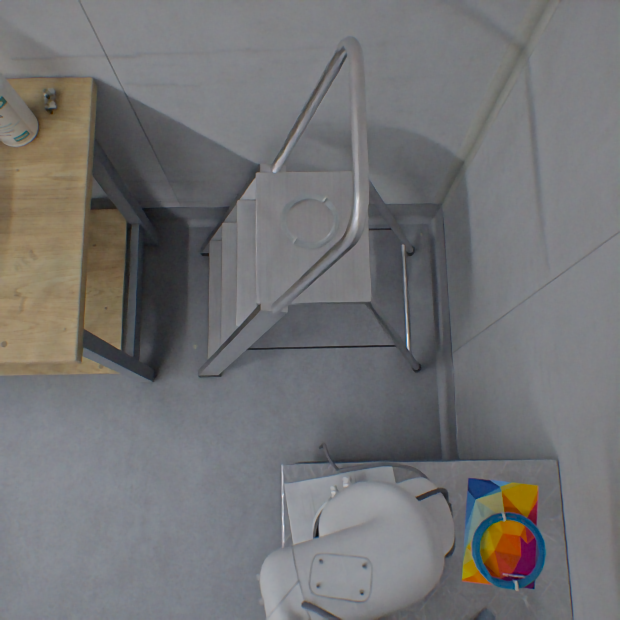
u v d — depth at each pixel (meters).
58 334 1.333
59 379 2.214
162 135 1.729
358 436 2.174
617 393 0.997
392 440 2.171
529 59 1.358
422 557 0.608
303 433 2.176
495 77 1.486
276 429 2.179
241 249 1.700
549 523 1.207
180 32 1.315
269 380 2.213
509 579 1.185
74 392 2.204
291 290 1.307
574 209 1.145
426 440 2.171
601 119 1.036
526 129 1.383
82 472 2.149
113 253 2.052
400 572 0.603
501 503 1.214
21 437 2.173
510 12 1.272
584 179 1.102
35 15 1.258
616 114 0.987
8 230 1.380
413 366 2.139
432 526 0.630
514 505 1.213
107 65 1.421
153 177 1.984
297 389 2.207
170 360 2.228
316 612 0.583
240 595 2.068
